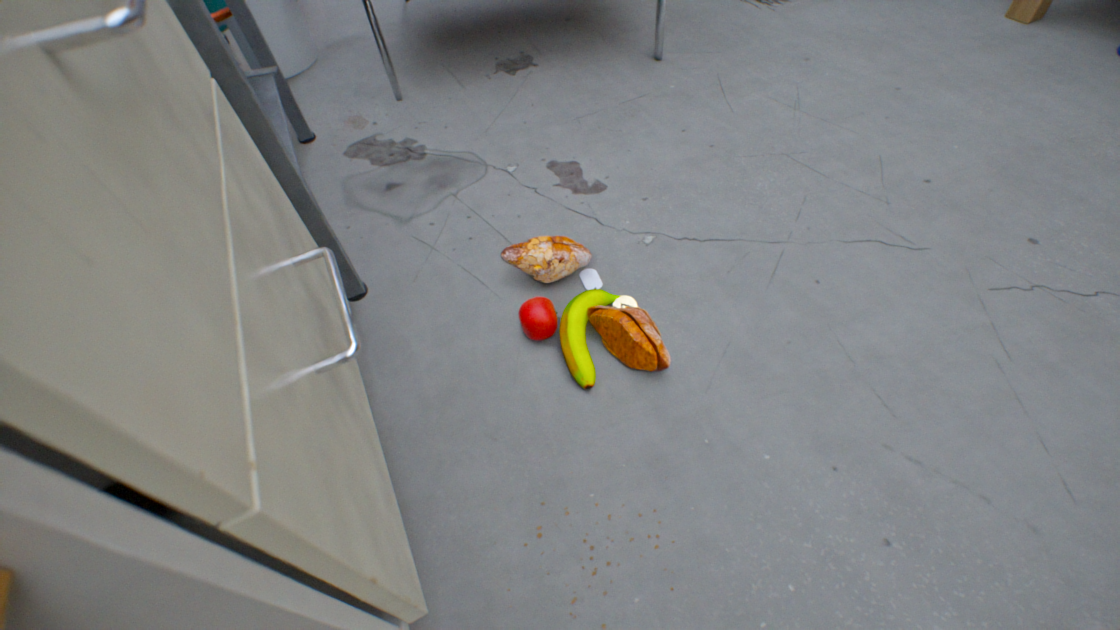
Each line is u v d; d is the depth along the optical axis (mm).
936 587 527
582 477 628
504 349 759
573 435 664
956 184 910
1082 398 642
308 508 281
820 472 610
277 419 292
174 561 192
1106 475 583
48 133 193
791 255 833
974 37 1233
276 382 316
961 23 1282
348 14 1634
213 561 215
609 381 711
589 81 1243
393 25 1551
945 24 1286
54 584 166
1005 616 507
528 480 631
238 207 398
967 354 694
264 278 385
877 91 1118
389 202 1004
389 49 1446
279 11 1282
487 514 609
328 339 508
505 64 1333
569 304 757
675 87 1194
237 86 568
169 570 189
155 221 249
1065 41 1189
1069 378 661
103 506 170
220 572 216
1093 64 1119
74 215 187
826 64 1207
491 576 566
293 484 275
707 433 652
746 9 1430
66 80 223
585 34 1409
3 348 133
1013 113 1029
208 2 995
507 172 1036
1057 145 956
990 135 990
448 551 586
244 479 226
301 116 1123
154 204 256
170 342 214
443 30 1499
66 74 225
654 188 968
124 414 167
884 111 1068
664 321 769
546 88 1238
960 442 619
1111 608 505
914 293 766
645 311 707
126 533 175
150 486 186
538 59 1337
